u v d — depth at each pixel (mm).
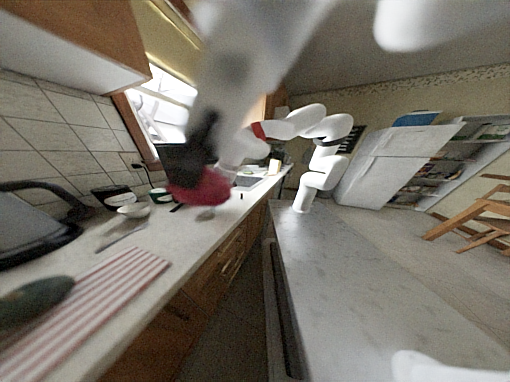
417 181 2038
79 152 419
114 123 473
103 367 143
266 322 603
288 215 667
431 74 1465
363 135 2003
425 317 258
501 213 946
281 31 72
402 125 1518
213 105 84
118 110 468
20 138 327
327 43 1081
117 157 509
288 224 584
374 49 1134
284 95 1472
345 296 293
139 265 244
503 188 1067
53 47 225
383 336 230
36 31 194
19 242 241
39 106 337
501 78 1316
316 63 1324
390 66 1349
